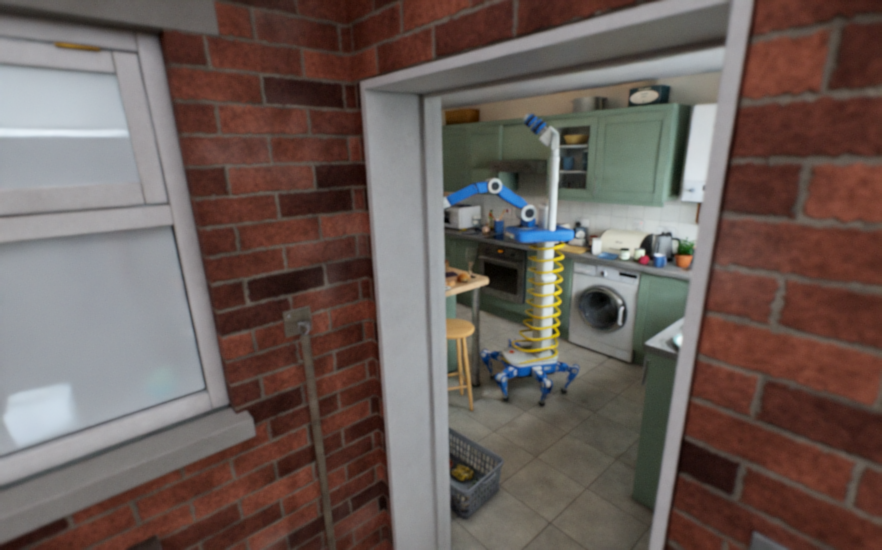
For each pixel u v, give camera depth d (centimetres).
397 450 150.8
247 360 115.6
